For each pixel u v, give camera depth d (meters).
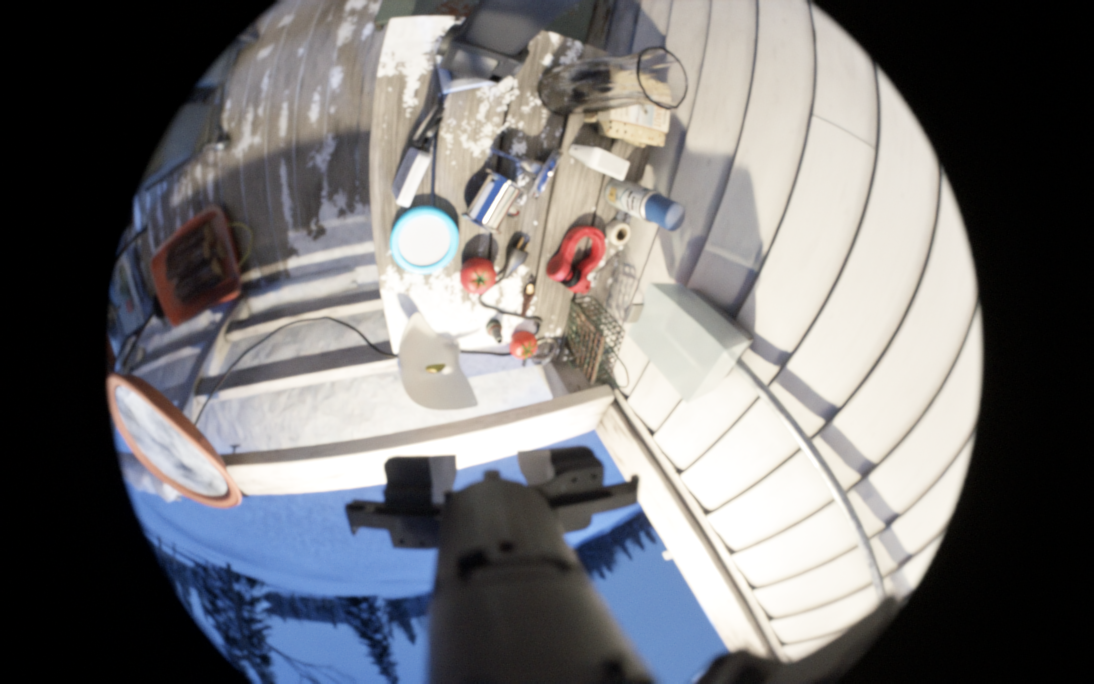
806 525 0.210
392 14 0.143
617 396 0.632
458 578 0.058
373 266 0.995
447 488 0.162
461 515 0.090
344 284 0.940
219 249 0.475
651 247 0.475
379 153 0.242
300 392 0.739
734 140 0.253
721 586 0.320
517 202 0.374
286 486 0.359
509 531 0.077
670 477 0.491
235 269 0.545
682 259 0.412
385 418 0.886
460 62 0.130
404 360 0.399
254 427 0.620
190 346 0.410
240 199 0.457
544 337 0.597
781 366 0.282
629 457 0.583
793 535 0.227
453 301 0.446
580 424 0.642
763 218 0.259
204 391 0.349
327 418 0.773
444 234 0.348
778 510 0.267
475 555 0.067
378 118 0.208
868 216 0.112
